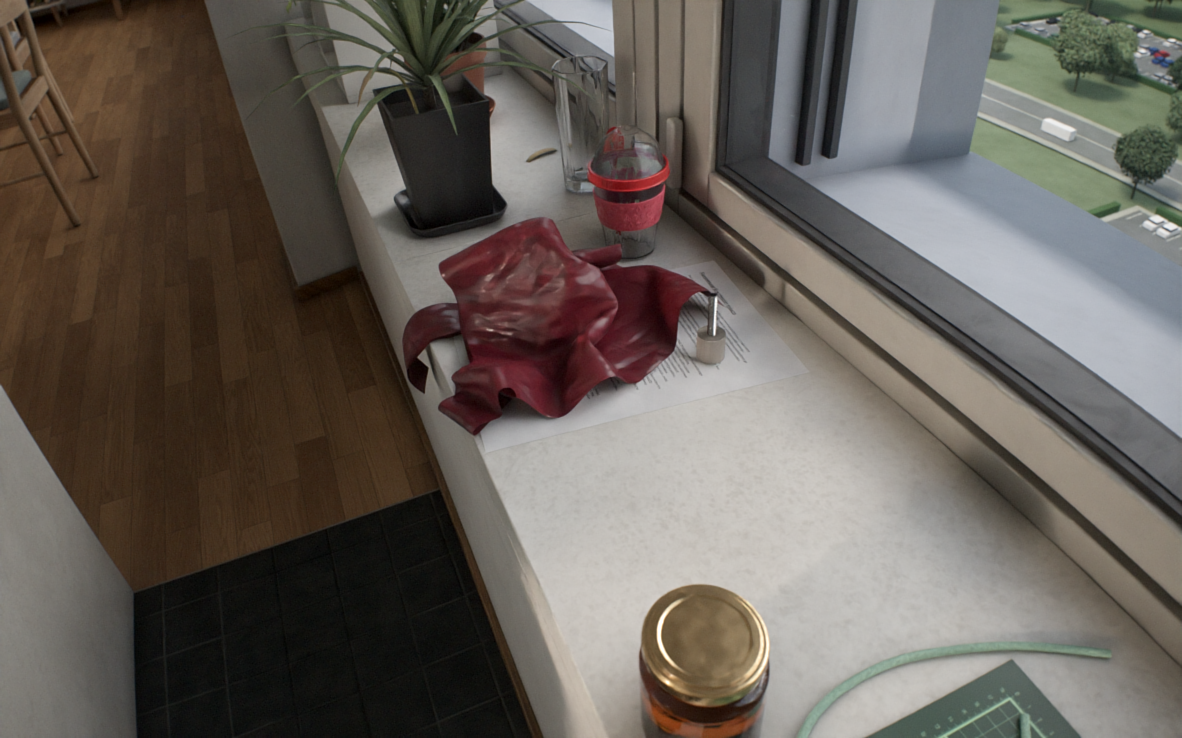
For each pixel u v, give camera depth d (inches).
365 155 45.43
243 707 48.35
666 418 26.55
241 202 103.86
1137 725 17.32
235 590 55.35
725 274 33.31
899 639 19.75
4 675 33.72
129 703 47.55
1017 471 22.41
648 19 34.89
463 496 47.93
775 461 24.72
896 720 18.14
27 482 43.37
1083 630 19.46
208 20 183.10
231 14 67.37
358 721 47.32
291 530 59.34
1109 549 20.06
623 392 27.72
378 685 49.13
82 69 162.49
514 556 25.00
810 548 22.07
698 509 23.38
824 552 21.94
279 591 55.09
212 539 59.12
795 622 20.31
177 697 49.00
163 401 72.33
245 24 68.48
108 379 75.50
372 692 48.75
